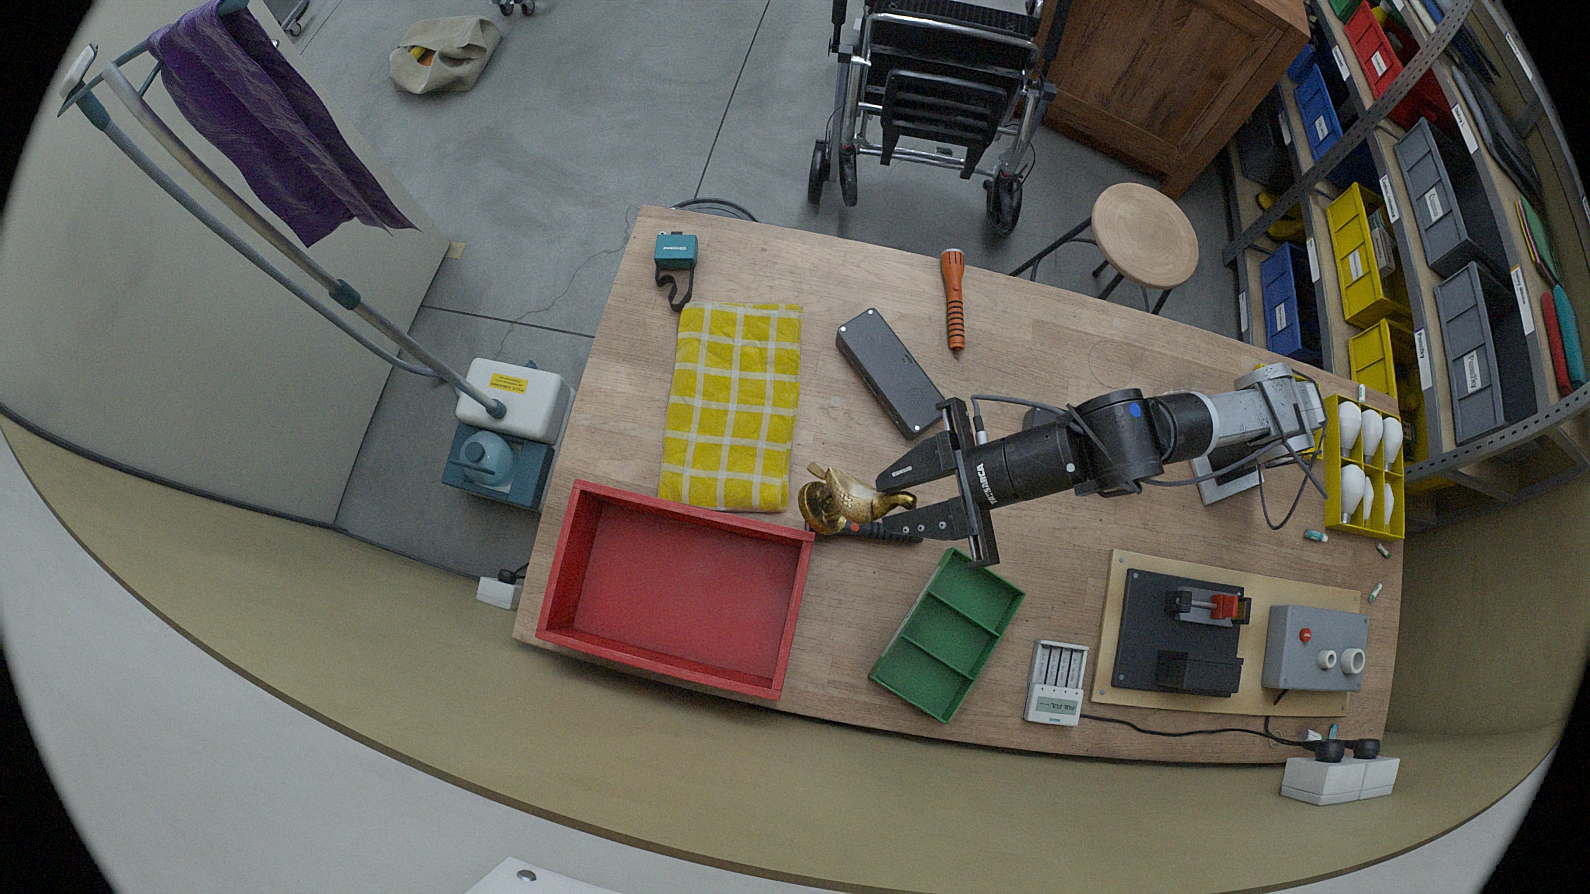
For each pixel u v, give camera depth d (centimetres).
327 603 65.3
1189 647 80.0
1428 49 84.6
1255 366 93.6
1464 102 78.8
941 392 92.0
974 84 138.3
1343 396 89.2
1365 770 51.0
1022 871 35.3
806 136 209.0
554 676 70.3
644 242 97.8
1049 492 49.9
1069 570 85.3
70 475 51.9
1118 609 82.7
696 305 93.7
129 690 19.2
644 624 81.4
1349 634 76.2
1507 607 87.7
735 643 81.0
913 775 60.3
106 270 72.5
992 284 96.8
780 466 87.8
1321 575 84.9
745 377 91.5
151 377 92.8
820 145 185.3
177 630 31.8
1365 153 154.5
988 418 91.0
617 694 70.3
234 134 54.9
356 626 60.0
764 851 33.6
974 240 199.0
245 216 64.0
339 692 37.7
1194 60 152.4
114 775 11.7
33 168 35.9
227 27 40.6
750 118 210.9
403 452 177.6
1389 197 112.8
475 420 155.4
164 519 65.9
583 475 87.9
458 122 211.7
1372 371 126.9
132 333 84.5
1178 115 174.0
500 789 32.3
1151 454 44.5
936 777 60.7
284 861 15.6
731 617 81.9
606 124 210.1
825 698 80.6
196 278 100.0
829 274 96.7
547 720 50.7
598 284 192.8
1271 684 76.5
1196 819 49.2
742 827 37.0
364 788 25.3
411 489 174.7
